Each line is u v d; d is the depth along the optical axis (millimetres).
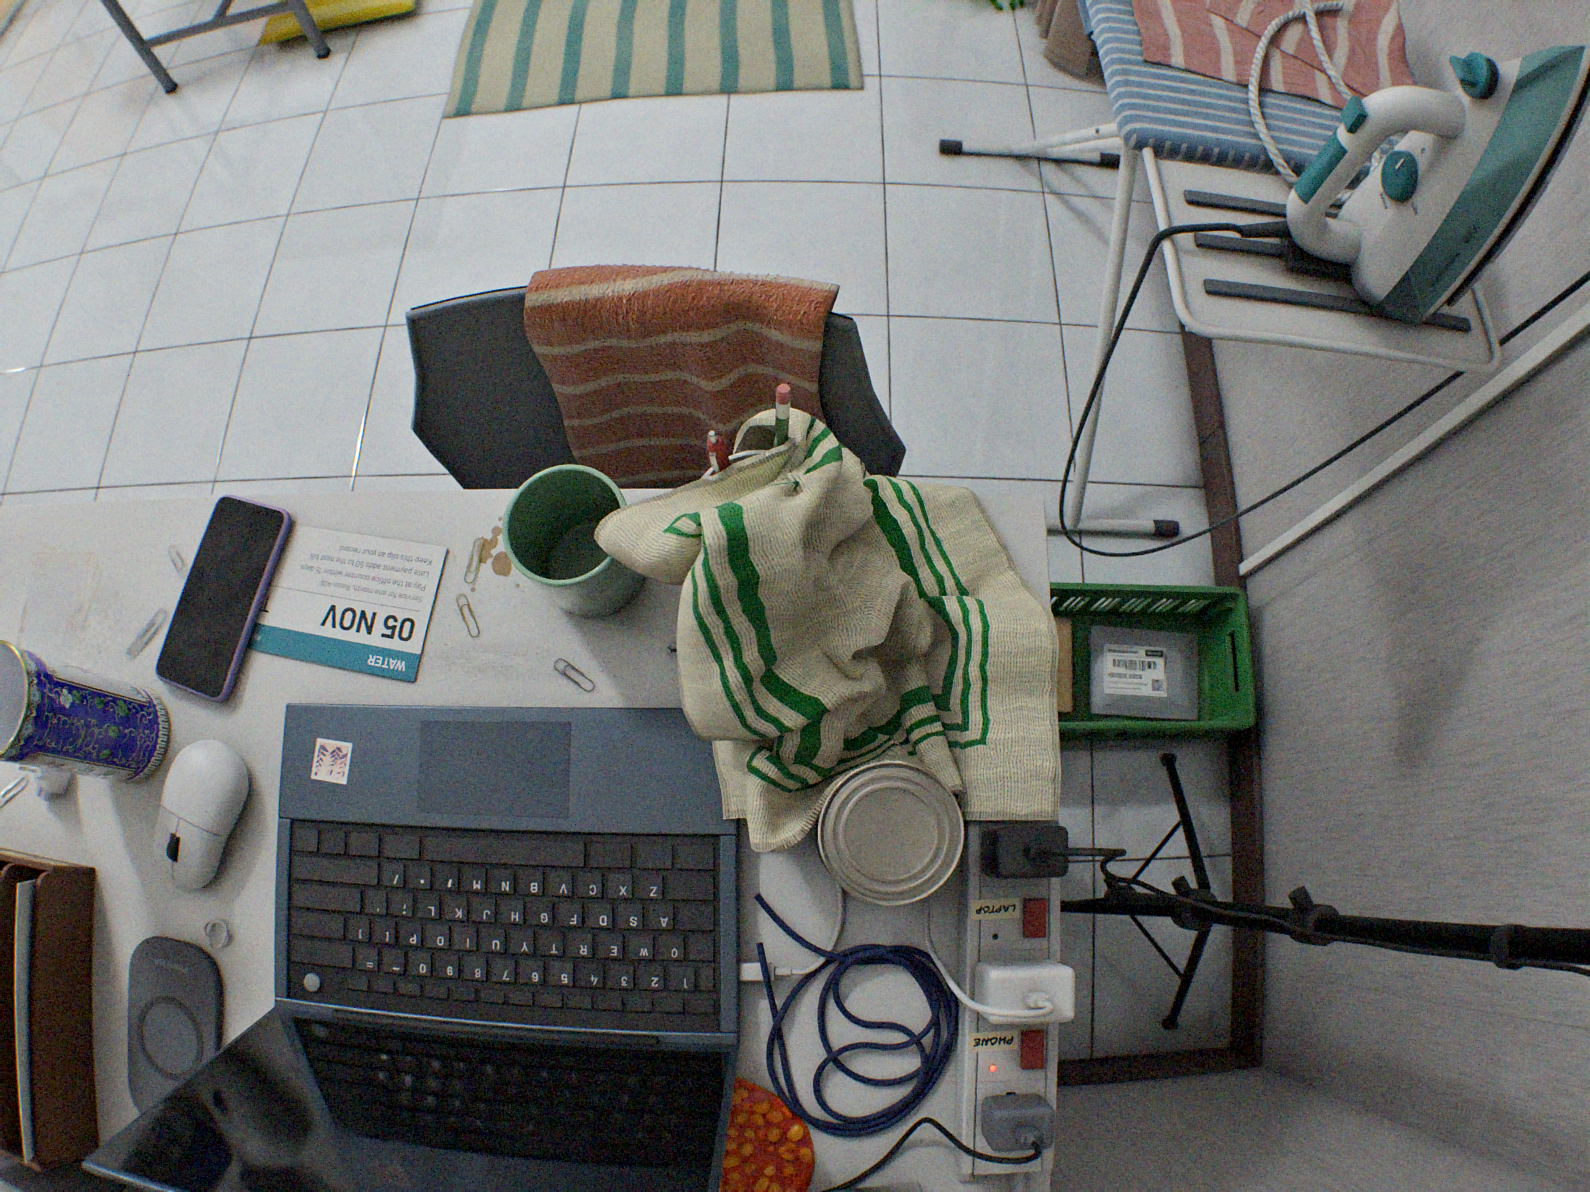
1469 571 780
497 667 606
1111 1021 1232
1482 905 722
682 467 817
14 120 1766
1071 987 474
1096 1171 794
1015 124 1632
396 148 1639
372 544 627
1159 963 1252
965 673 562
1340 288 615
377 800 567
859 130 1625
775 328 622
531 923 549
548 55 1689
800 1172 518
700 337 630
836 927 560
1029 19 1716
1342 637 1031
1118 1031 1228
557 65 1679
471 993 537
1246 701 1207
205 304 1556
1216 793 1314
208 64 1751
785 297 606
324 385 1499
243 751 592
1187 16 669
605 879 558
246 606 606
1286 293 607
